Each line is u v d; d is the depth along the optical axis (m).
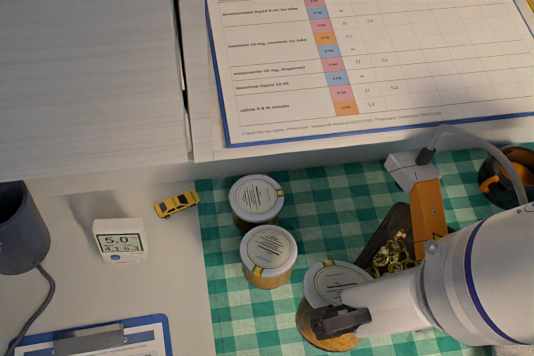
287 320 0.972
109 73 0.438
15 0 0.376
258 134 0.535
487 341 0.491
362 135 0.547
